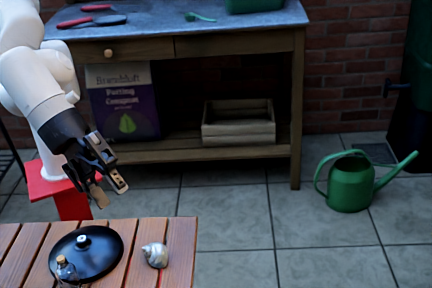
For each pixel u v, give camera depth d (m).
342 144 2.581
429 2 1.949
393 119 2.493
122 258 0.984
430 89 2.078
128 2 2.192
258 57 2.429
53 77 0.779
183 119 2.508
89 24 1.949
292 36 1.837
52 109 0.722
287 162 2.472
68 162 0.758
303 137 2.667
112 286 0.922
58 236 1.056
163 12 2.015
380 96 2.541
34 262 0.994
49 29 1.932
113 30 1.859
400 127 2.393
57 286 0.933
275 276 1.832
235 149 2.222
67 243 0.992
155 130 2.304
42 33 0.917
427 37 2.002
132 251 1.038
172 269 0.947
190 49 1.877
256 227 2.073
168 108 2.614
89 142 0.698
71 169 0.794
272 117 2.270
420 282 1.757
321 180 2.325
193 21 1.879
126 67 2.154
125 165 2.563
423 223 2.016
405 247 1.910
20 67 0.721
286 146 2.211
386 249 1.909
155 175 2.462
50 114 0.720
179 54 1.890
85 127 0.744
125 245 1.016
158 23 1.891
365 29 2.331
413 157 2.070
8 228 1.092
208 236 2.048
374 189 2.132
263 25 1.788
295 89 1.961
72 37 1.833
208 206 2.219
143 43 1.864
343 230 2.017
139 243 1.017
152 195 2.322
